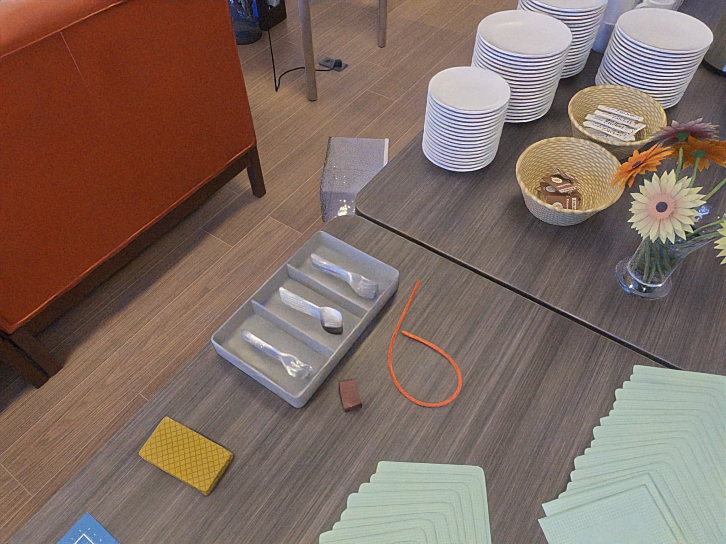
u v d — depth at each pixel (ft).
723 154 2.688
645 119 3.949
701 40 3.901
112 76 4.426
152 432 2.565
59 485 4.763
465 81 3.608
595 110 4.114
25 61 3.793
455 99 3.470
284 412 2.626
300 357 2.810
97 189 4.809
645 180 2.426
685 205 2.315
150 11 4.450
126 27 4.334
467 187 3.676
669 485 2.352
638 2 4.697
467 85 3.576
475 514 2.312
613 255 3.270
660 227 2.391
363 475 2.428
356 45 9.775
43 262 4.679
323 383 2.726
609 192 3.420
